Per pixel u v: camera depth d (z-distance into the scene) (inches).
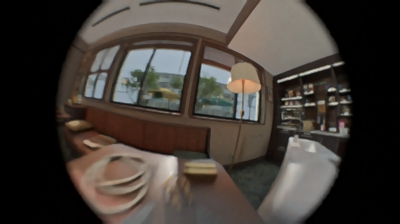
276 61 37.13
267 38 23.63
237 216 2.54
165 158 11.12
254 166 43.42
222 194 5.47
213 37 40.73
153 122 28.43
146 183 4.59
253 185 25.36
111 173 3.25
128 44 27.89
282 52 26.65
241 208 3.32
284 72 38.94
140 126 26.40
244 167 43.92
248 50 39.37
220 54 43.17
